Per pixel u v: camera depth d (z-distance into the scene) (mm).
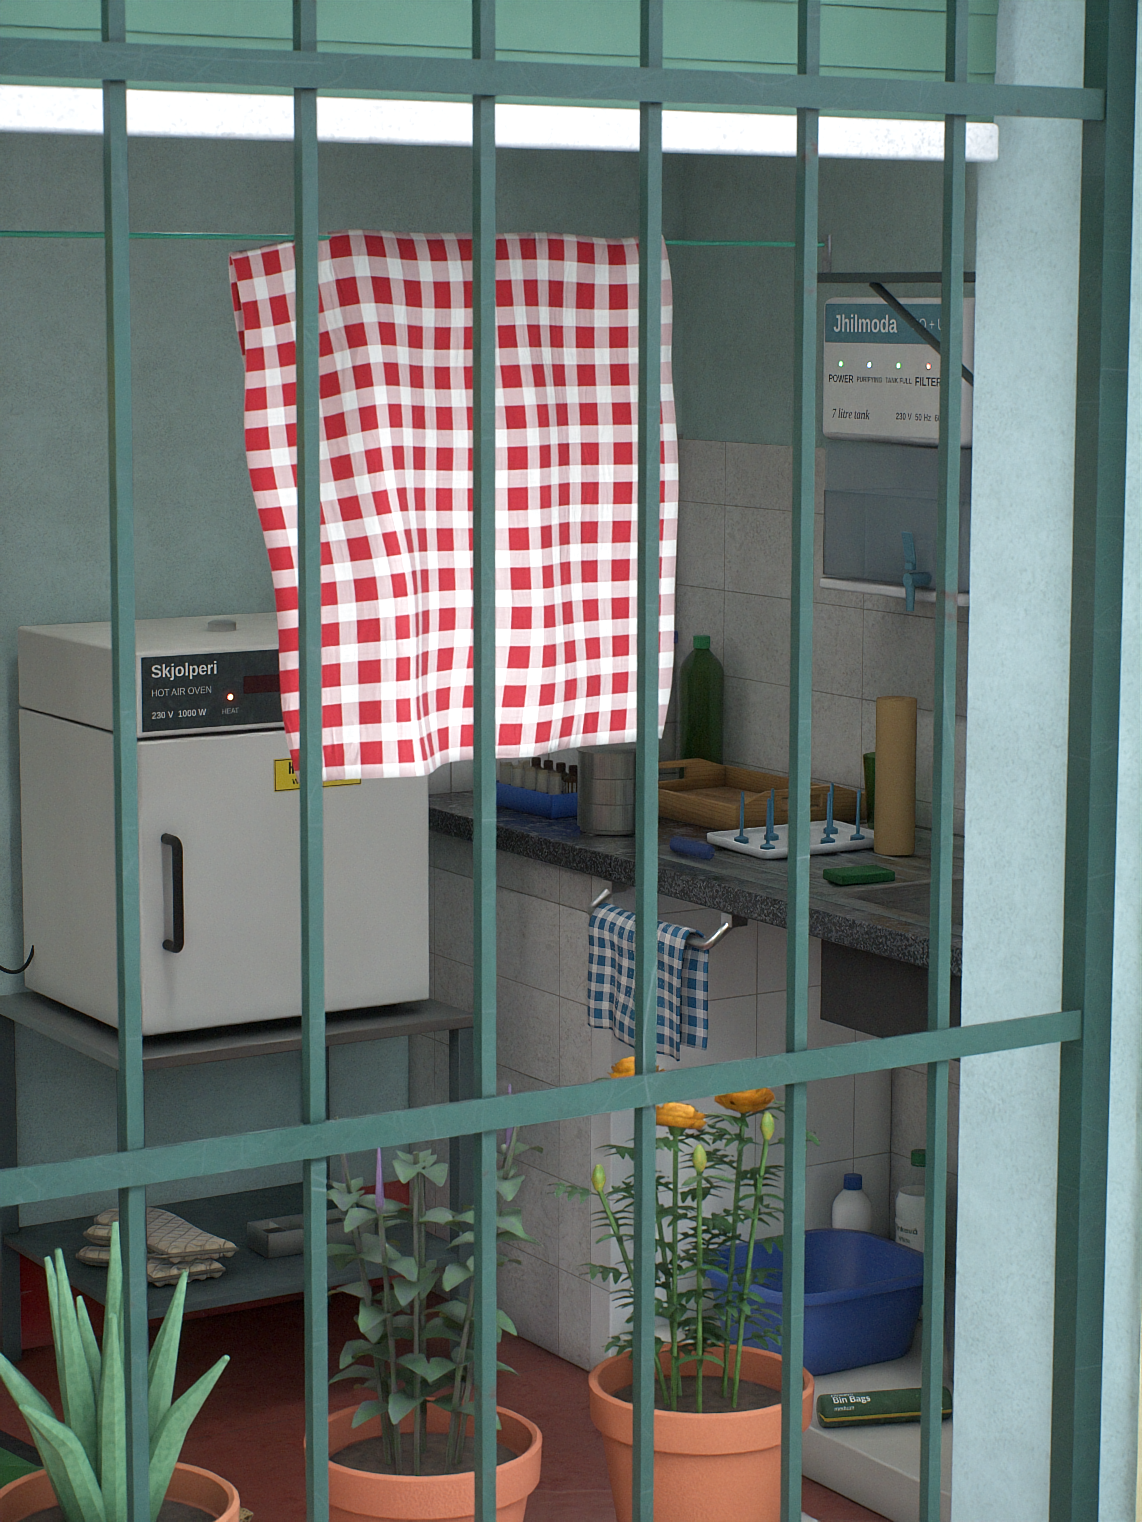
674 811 5331
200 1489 2239
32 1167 1820
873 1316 4981
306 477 1865
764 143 2123
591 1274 2400
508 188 5554
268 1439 4907
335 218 5384
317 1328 1937
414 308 2348
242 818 4873
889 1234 5437
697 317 5738
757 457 5595
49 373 5147
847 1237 5231
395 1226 5275
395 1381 2277
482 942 1967
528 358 2399
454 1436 2325
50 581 5190
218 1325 5451
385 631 2331
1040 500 2264
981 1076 2365
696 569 5776
